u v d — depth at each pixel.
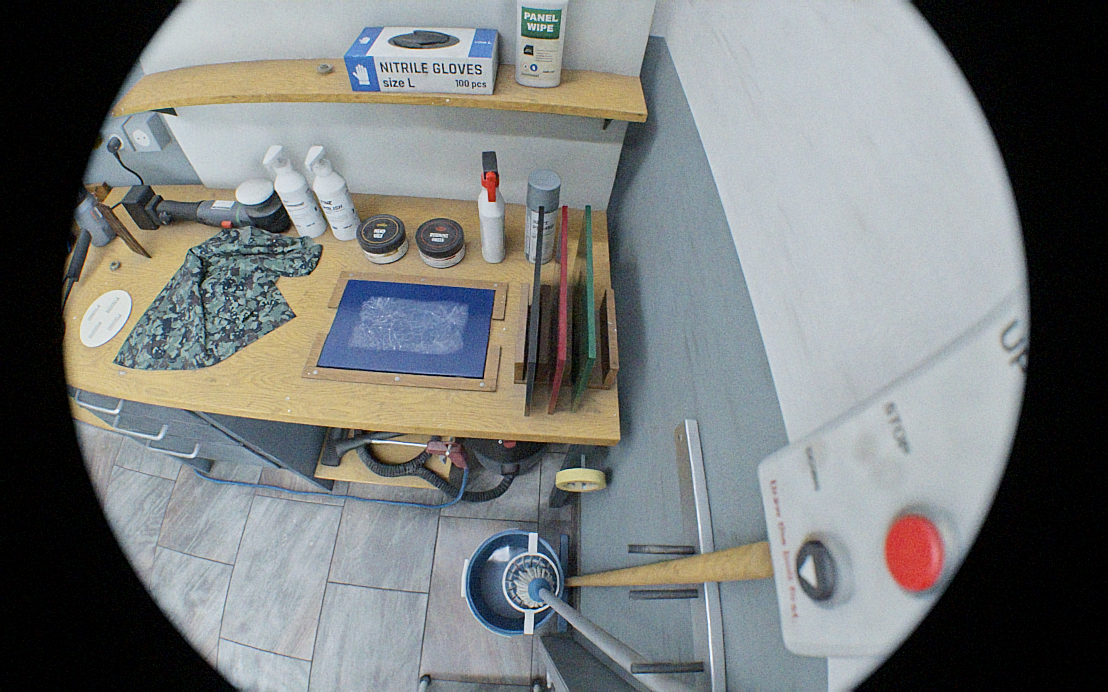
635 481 0.718
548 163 0.917
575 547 1.289
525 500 1.476
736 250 0.415
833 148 0.271
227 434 0.915
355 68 0.623
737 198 0.418
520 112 0.819
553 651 0.948
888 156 0.221
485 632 1.236
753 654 0.305
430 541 1.376
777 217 0.343
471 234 0.949
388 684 1.126
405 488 1.467
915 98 0.197
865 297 0.239
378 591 1.275
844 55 0.255
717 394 0.435
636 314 0.798
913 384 0.129
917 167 0.199
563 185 0.965
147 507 1.316
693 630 0.390
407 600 1.268
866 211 0.240
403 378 0.734
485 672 1.171
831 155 0.274
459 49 0.630
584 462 0.875
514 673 1.175
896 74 0.209
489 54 0.625
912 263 0.204
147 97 0.651
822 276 0.281
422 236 0.861
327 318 0.799
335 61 0.718
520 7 0.593
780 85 0.339
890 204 0.220
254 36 0.682
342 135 0.868
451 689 1.136
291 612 1.208
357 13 0.661
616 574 0.602
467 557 1.358
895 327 0.214
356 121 0.840
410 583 1.298
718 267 0.455
